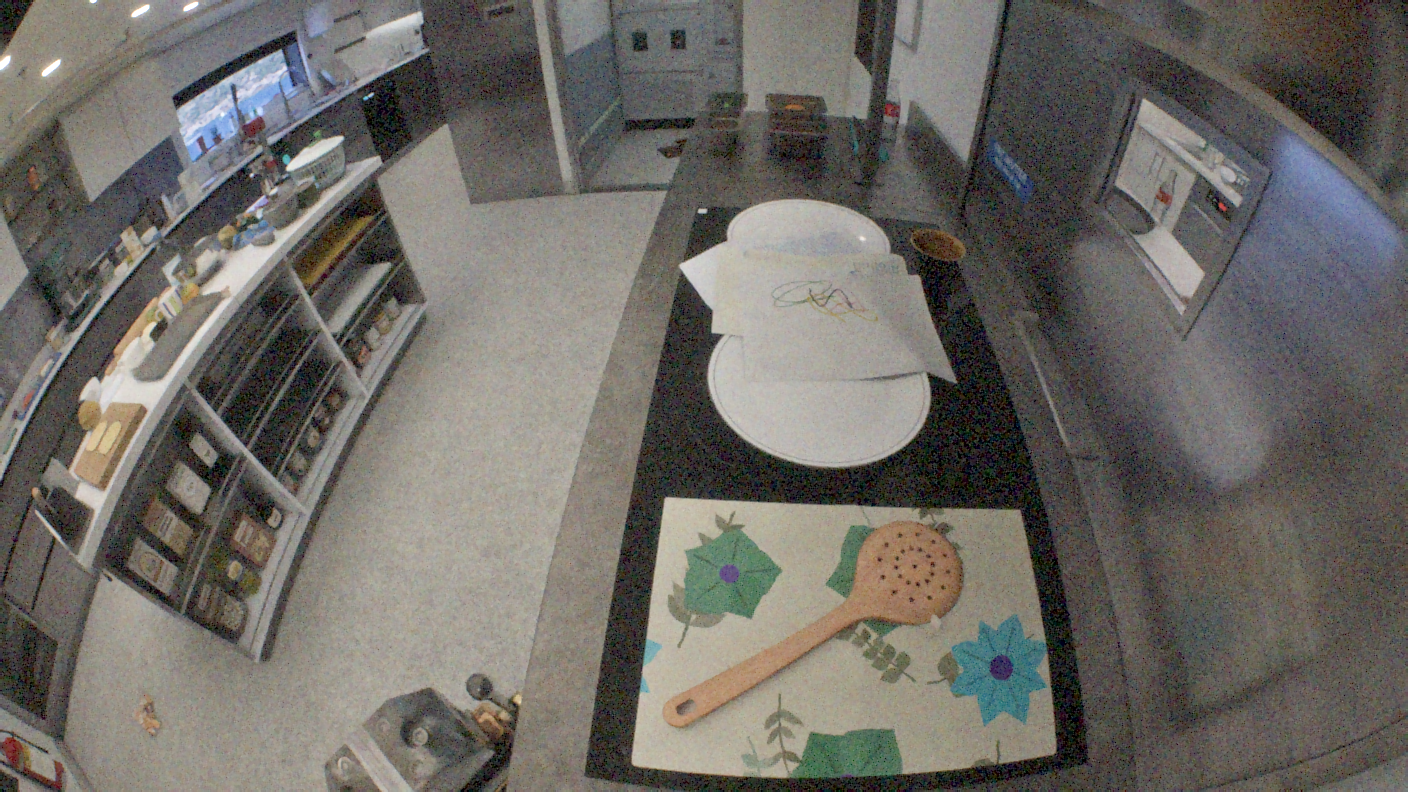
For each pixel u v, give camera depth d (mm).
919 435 578
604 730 387
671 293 746
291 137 2438
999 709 384
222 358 1087
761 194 948
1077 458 499
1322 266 171
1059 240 567
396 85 3428
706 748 379
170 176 1743
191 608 1002
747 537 502
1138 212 1048
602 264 2394
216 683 1064
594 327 2100
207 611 989
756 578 475
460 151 2634
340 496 1583
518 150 2659
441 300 2283
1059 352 587
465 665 1250
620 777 362
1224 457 295
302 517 1417
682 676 418
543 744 378
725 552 492
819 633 429
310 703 1106
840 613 440
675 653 430
